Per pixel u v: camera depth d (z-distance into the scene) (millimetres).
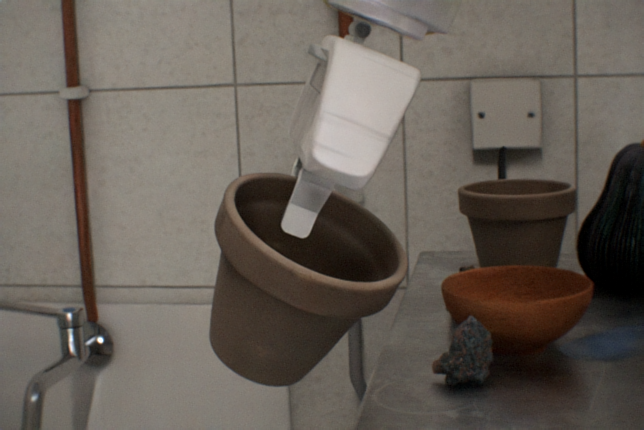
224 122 1341
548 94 1264
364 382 1319
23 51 1372
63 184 1393
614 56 1243
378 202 1324
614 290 1044
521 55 1262
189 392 1399
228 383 1387
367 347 1358
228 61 1326
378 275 667
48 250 1413
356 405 1374
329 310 606
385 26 692
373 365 1361
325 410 1383
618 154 1054
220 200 1359
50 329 1420
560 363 838
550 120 1269
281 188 683
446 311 1001
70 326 1316
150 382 1407
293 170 714
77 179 1357
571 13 1243
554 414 733
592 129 1262
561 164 1276
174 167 1362
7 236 1421
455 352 798
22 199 1408
